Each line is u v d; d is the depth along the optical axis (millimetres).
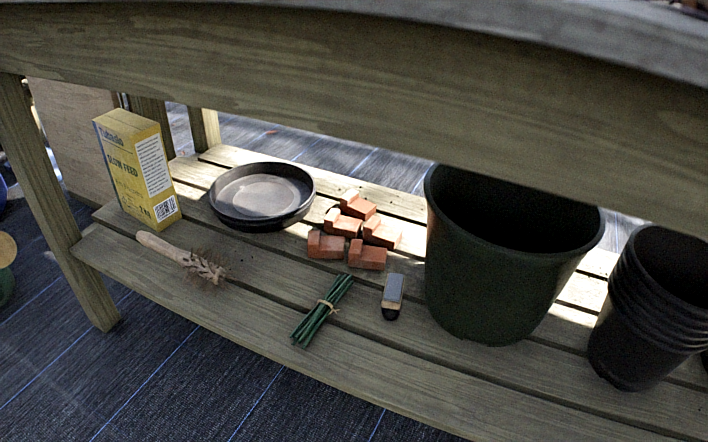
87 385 841
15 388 806
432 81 308
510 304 578
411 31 292
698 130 240
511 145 309
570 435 536
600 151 281
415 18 235
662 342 487
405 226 909
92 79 472
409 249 850
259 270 785
